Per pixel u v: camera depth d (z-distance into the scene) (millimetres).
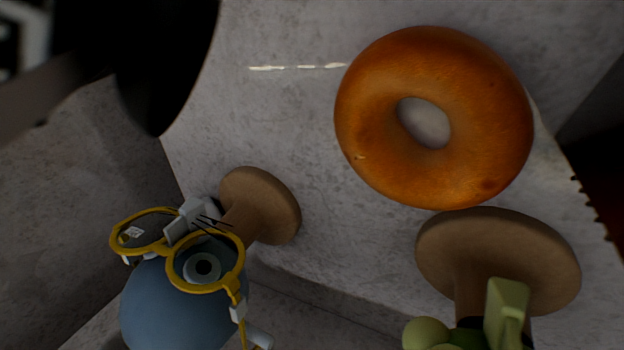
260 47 204
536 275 171
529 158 158
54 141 294
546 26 129
